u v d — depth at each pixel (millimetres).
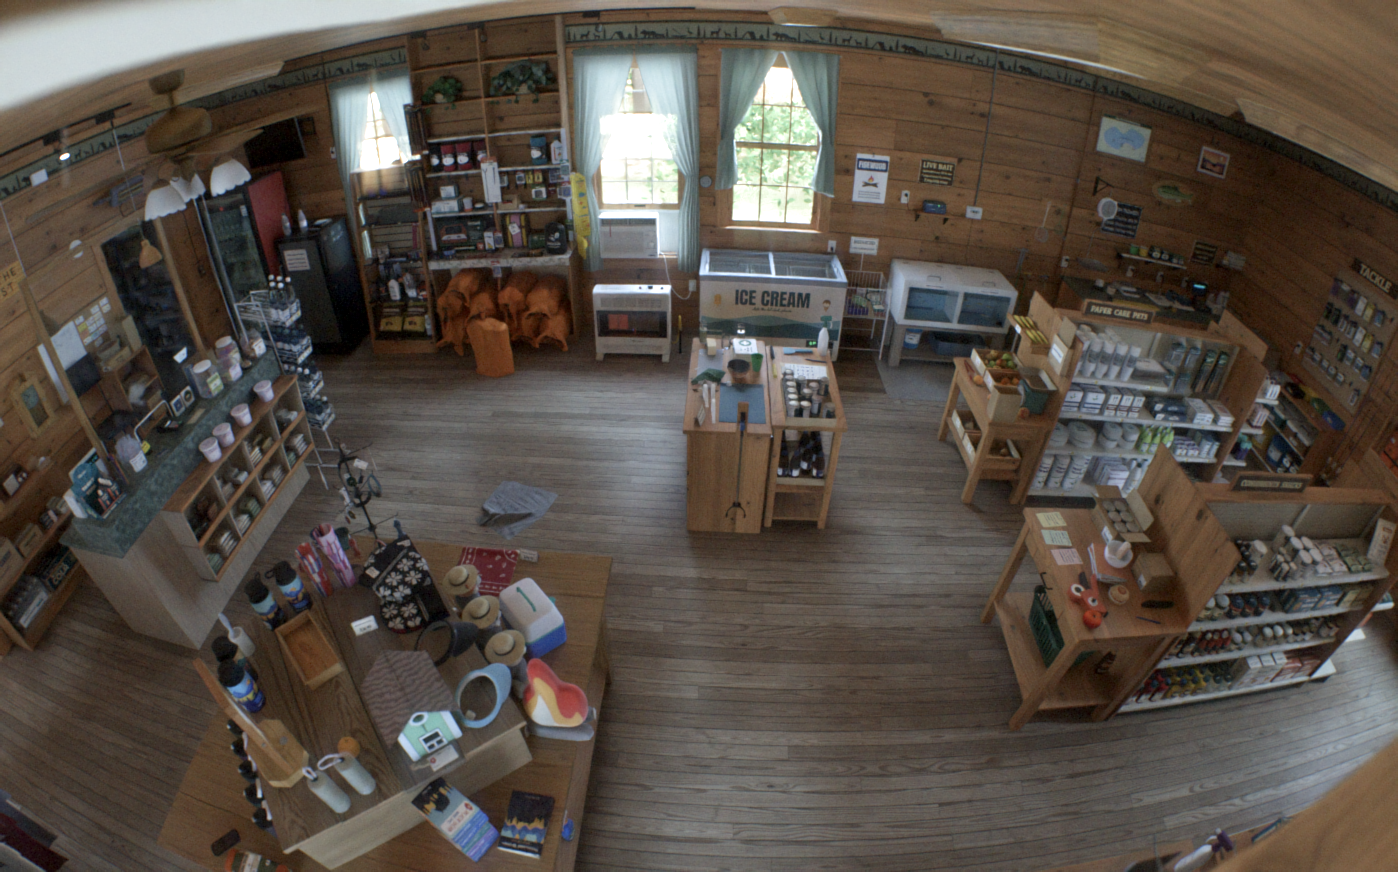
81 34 132
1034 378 3826
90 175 3416
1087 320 3608
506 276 5851
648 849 2475
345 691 1822
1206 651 2504
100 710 2686
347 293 5825
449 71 4758
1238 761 2433
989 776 2656
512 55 4673
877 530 4041
